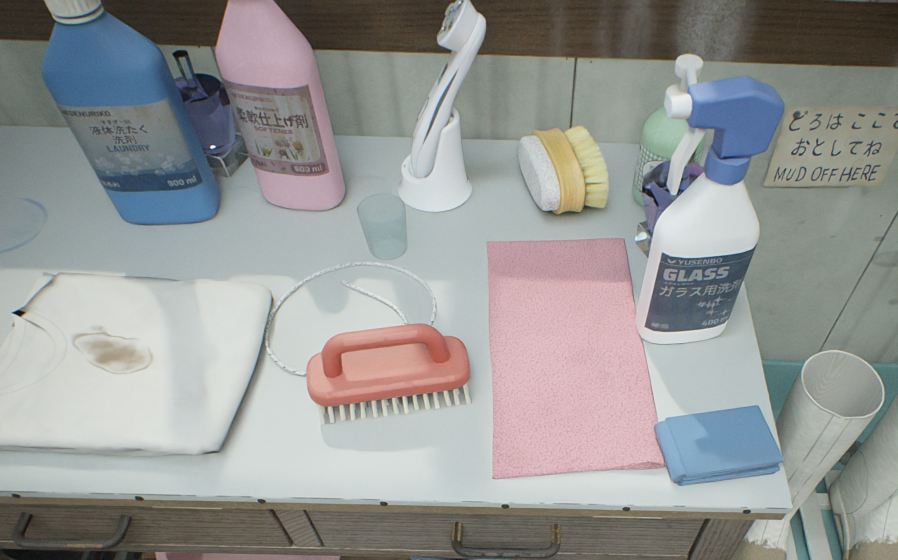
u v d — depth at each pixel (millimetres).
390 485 610
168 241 769
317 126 718
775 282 1091
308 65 674
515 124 873
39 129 872
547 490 612
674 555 755
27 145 854
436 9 760
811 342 1207
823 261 1055
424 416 651
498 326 709
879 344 1210
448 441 636
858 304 1130
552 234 792
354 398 617
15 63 815
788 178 930
